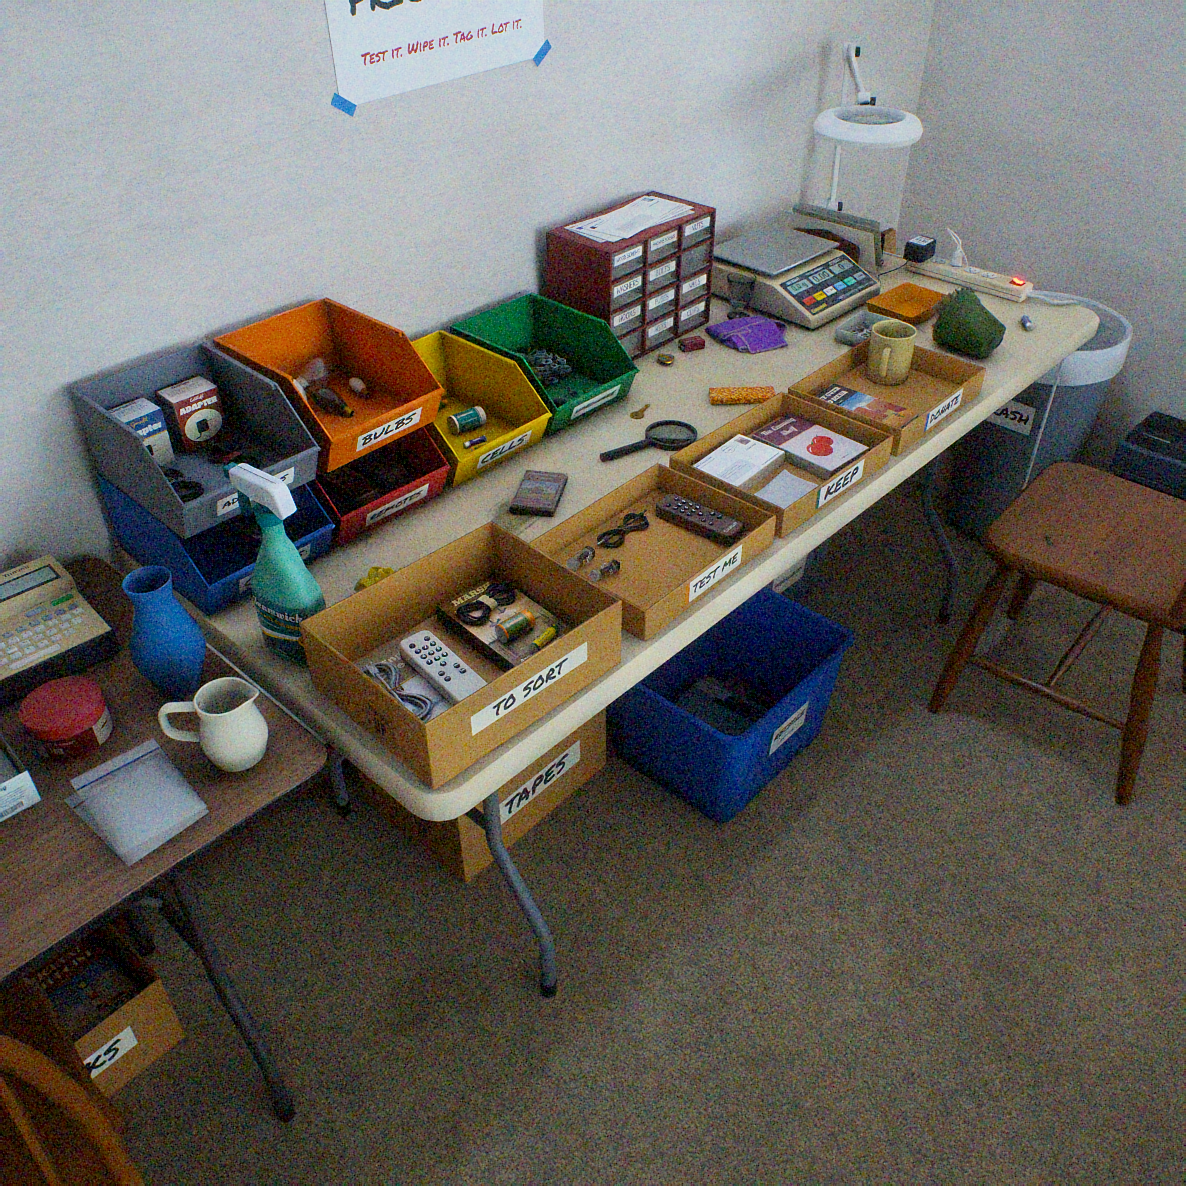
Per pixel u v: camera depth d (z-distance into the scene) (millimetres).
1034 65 2620
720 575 1535
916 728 2346
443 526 1667
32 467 1515
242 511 1330
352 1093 1722
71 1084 979
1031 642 2564
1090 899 1996
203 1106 1709
